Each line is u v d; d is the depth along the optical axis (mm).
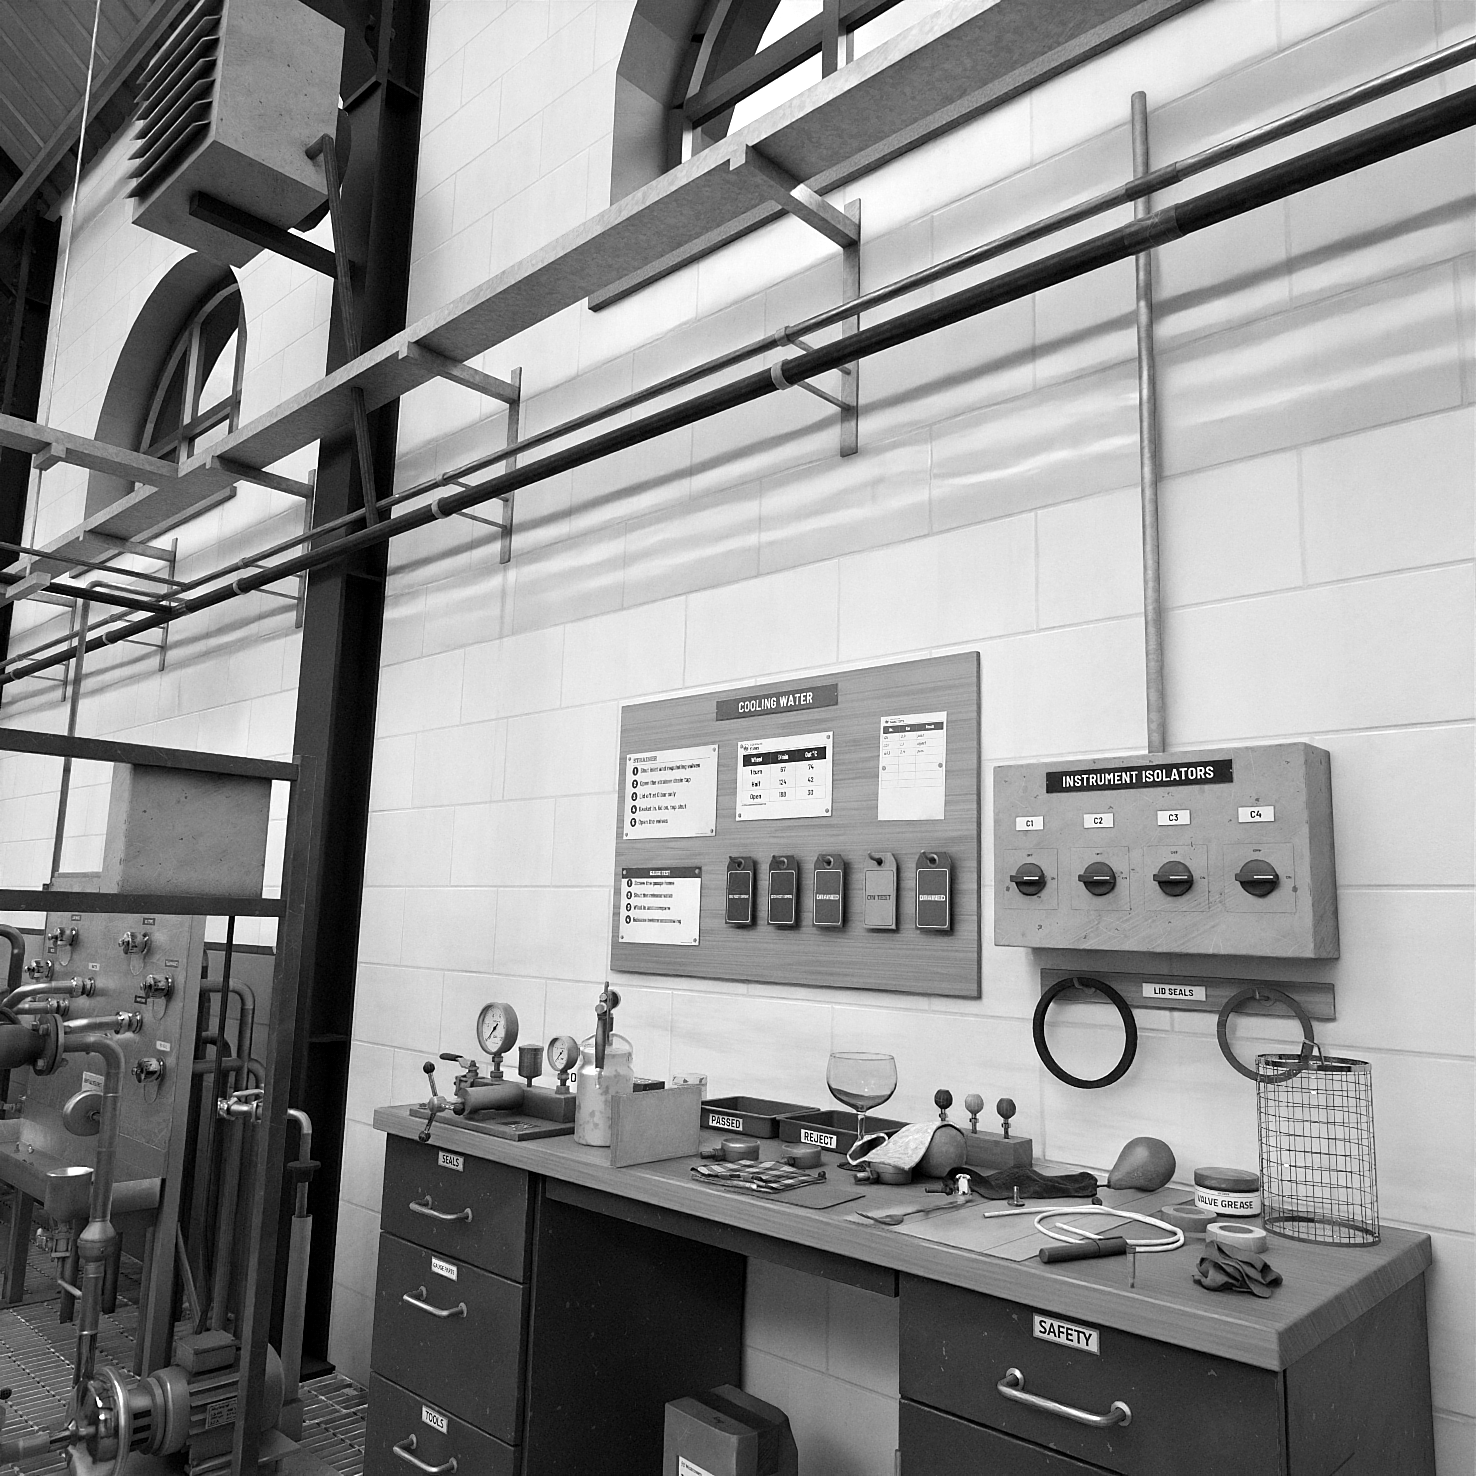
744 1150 1875
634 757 2767
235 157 3307
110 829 2447
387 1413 2186
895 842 2226
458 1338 2070
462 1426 2031
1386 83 1587
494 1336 2004
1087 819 1862
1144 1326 1239
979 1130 1976
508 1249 2008
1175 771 1774
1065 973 1961
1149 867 1784
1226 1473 1189
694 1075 2376
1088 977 1932
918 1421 1433
